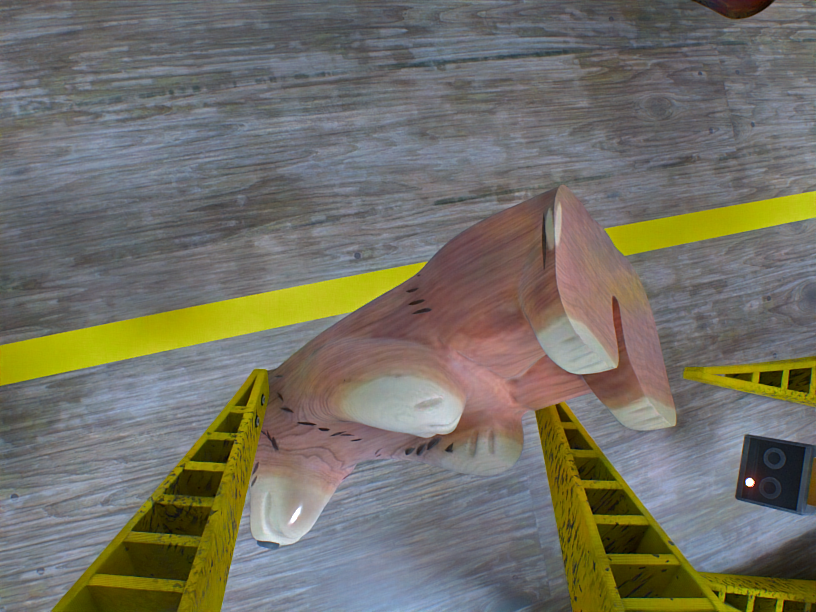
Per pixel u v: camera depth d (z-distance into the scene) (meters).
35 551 0.290
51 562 0.292
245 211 0.324
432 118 0.355
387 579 0.339
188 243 0.315
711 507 0.402
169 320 0.311
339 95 0.340
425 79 0.354
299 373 0.183
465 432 0.164
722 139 0.414
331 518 0.332
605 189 0.386
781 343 0.424
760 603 0.203
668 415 0.148
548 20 0.378
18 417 0.290
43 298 0.295
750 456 0.363
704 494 0.401
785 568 0.420
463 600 0.351
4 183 0.291
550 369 0.154
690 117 0.407
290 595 0.324
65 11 0.301
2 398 0.289
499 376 0.155
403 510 0.343
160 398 0.309
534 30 0.375
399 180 0.348
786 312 0.426
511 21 0.371
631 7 0.397
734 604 0.200
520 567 0.362
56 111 0.299
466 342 0.145
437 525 0.348
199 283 0.316
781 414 0.422
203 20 0.320
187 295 0.314
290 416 0.186
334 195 0.337
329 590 0.330
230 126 0.323
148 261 0.310
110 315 0.304
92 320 0.301
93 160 0.303
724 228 0.412
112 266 0.305
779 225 0.427
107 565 0.123
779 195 0.428
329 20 0.339
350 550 0.334
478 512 0.355
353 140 0.341
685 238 0.402
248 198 0.324
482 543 0.355
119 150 0.307
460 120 0.359
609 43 0.391
